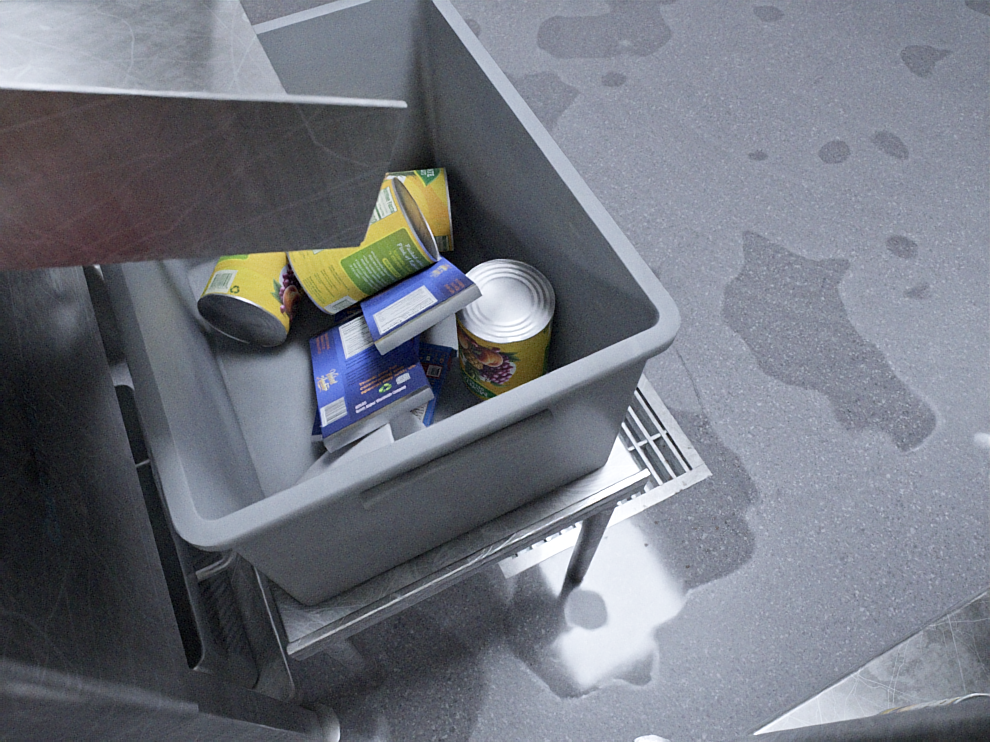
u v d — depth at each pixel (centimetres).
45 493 35.0
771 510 91.4
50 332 45.4
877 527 90.3
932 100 128.5
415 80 62.6
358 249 56.3
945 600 85.9
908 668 57.1
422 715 79.9
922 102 128.3
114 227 25.3
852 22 139.3
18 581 29.4
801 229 114.0
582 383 39.0
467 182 64.9
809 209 116.0
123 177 23.9
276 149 25.8
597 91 129.8
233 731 51.7
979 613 59.2
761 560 88.3
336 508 40.0
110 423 49.4
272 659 75.2
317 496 35.5
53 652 29.7
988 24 139.0
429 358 60.5
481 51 52.0
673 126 125.4
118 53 33.7
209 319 61.7
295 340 64.1
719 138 123.9
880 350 103.0
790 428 97.0
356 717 79.8
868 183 118.8
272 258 60.0
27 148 21.7
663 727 79.3
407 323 48.6
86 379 48.3
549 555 88.5
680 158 121.6
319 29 54.9
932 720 25.4
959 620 58.9
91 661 32.5
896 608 85.5
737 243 112.6
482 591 86.5
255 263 59.2
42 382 40.7
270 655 75.4
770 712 80.0
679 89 130.0
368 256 56.5
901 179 119.2
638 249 112.0
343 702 80.5
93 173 23.3
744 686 81.3
